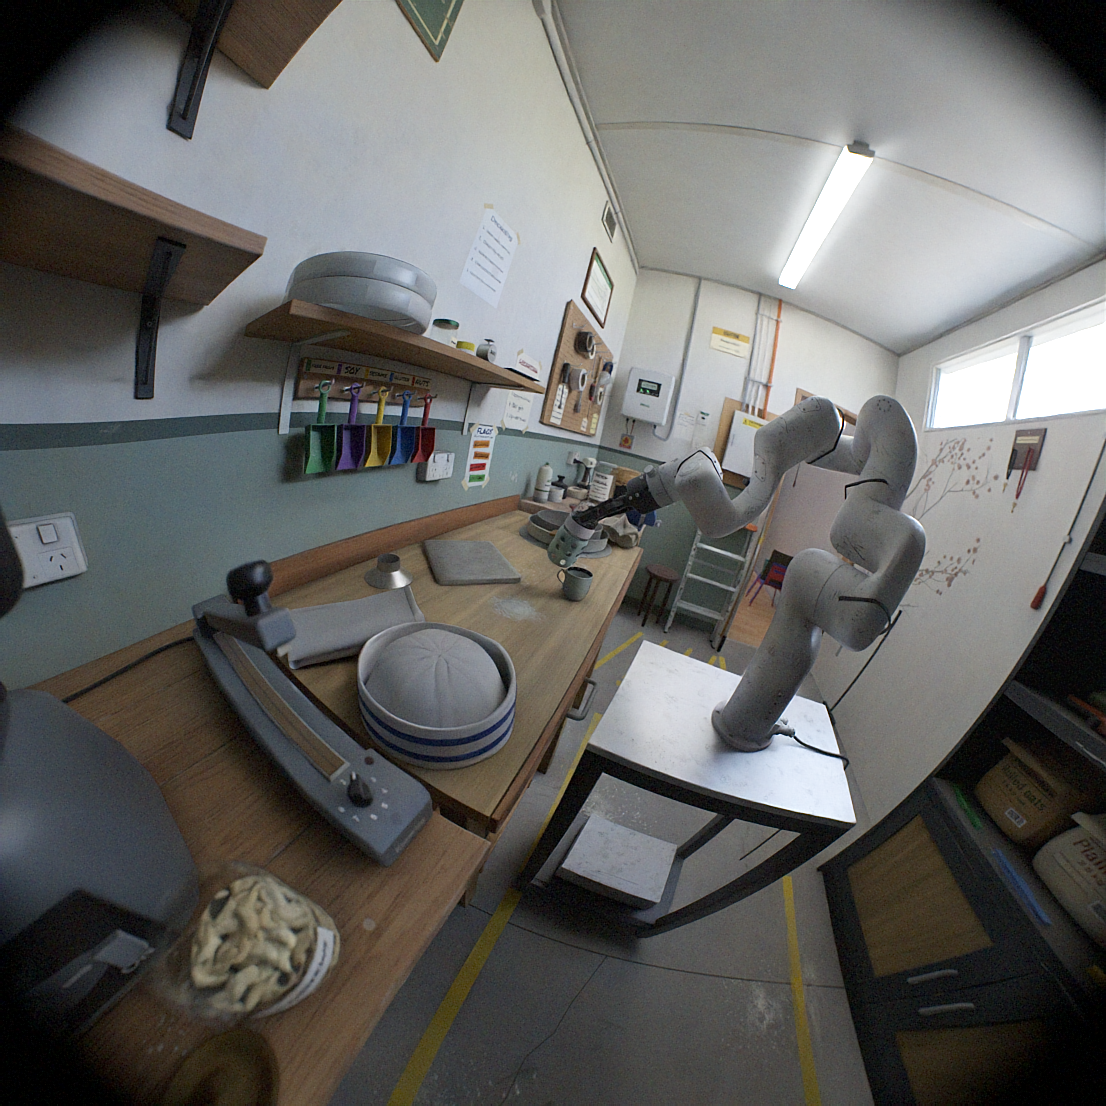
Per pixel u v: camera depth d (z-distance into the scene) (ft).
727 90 1.160
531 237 2.678
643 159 2.681
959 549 2.918
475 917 1.849
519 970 1.391
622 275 5.777
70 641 0.429
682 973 1.364
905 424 0.929
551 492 5.288
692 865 2.656
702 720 1.565
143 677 0.635
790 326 5.810
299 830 0.564
